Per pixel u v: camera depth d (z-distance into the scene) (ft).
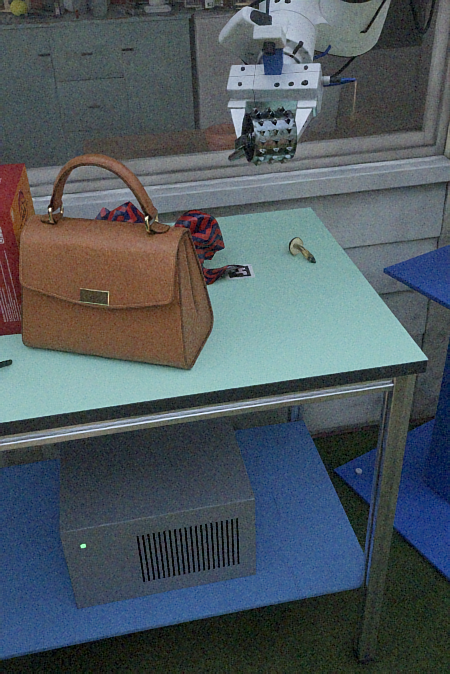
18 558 4.784
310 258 4.244
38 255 3.257
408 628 5.059
